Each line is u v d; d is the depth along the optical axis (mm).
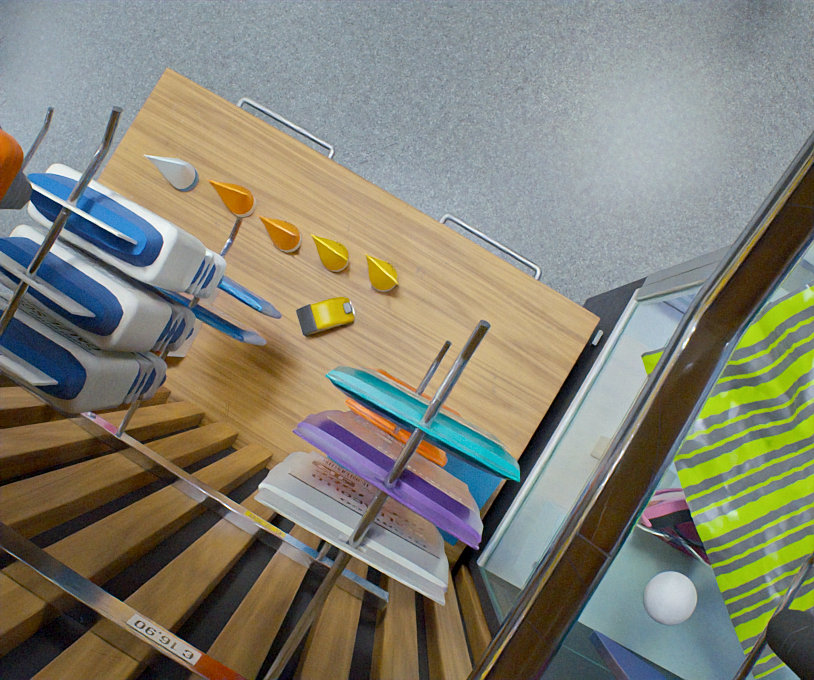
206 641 576
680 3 1760
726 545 723
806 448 728
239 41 1764
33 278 457
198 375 1284
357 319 1284
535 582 83
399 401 474
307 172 1292
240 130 1295
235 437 1268
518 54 1759
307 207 1290
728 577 727
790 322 737
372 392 474
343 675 590
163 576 578
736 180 1747
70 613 441
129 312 505
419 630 899
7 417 733
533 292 1284
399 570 454
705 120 1751
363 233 1288
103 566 535
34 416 795
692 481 730
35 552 461
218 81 1762
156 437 1059
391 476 450
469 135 1754
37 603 434
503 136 1753
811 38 1755
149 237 483
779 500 723
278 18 1765
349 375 475
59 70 1766
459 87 1757
